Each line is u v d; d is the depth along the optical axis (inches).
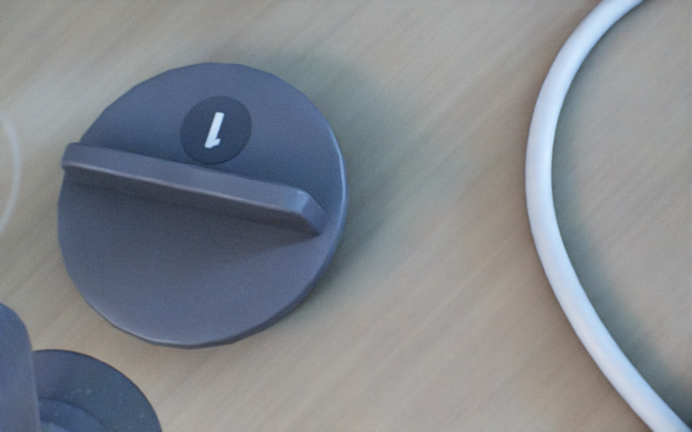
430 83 9.87
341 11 10.29
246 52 10.34
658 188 9.15
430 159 9.62
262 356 9.31
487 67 9.82
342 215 9.07
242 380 9.27
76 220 9.47
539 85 9.67
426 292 9.23
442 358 9.02
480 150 9.57
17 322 2.35
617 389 8.52
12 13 11.05
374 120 9.85
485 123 9.64
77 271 9.32
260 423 9.12
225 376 9.31
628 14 9.74
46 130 10.48
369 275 9.38
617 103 9.47
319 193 9.13
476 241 9.30
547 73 9.69
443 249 9.33
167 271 9.15
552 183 9.34
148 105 9.72
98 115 10.42
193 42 10.49
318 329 9.30
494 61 9.83
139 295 9.12
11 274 10.03
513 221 9.29
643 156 9.27
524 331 8.96
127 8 10.77
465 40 9.95
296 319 9.37
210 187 8.70
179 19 10.61
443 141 9.66
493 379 8.88
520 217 9.29
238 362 9.33
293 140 9.33
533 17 9.90
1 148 10.51
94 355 9.60
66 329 9.73
